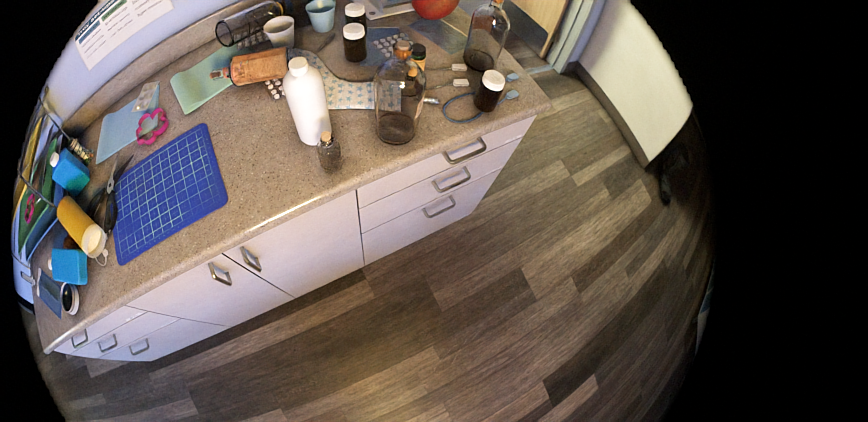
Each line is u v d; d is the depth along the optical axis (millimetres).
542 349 1361
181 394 1328
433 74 693
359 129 651
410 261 1502
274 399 1334
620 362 1296
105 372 1335
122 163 657
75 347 590
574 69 1856
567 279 1451
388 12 757
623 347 1320
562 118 1726
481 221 1547
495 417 1280
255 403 1327
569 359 1335
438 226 1367
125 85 702
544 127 1703
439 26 748
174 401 1314
